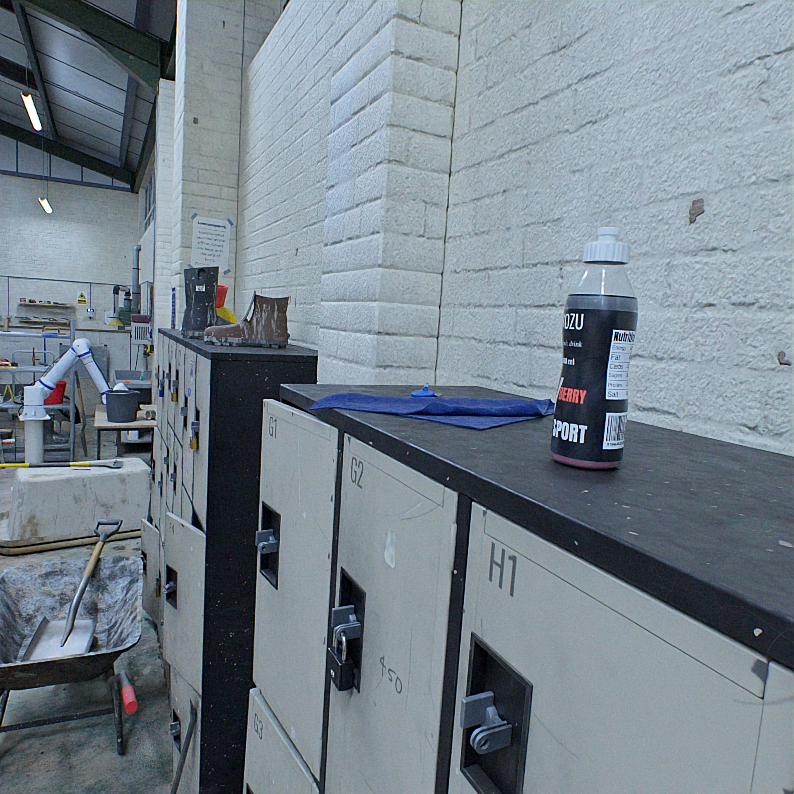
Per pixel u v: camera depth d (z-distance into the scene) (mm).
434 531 572
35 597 2760
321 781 857
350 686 746
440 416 789
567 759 408
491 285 1221
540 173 1086
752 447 721
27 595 2753
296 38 2469
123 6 6382
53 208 12695
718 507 450
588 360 535
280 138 2680
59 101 10268
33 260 12658
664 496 471
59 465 4669
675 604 330
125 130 10204
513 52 1160
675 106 830
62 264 12905
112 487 4636
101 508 4591
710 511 438
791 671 277
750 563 339
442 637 557
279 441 980
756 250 726
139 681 2900
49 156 12534
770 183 711
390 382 1364
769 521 422
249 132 3249
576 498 450
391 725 655
